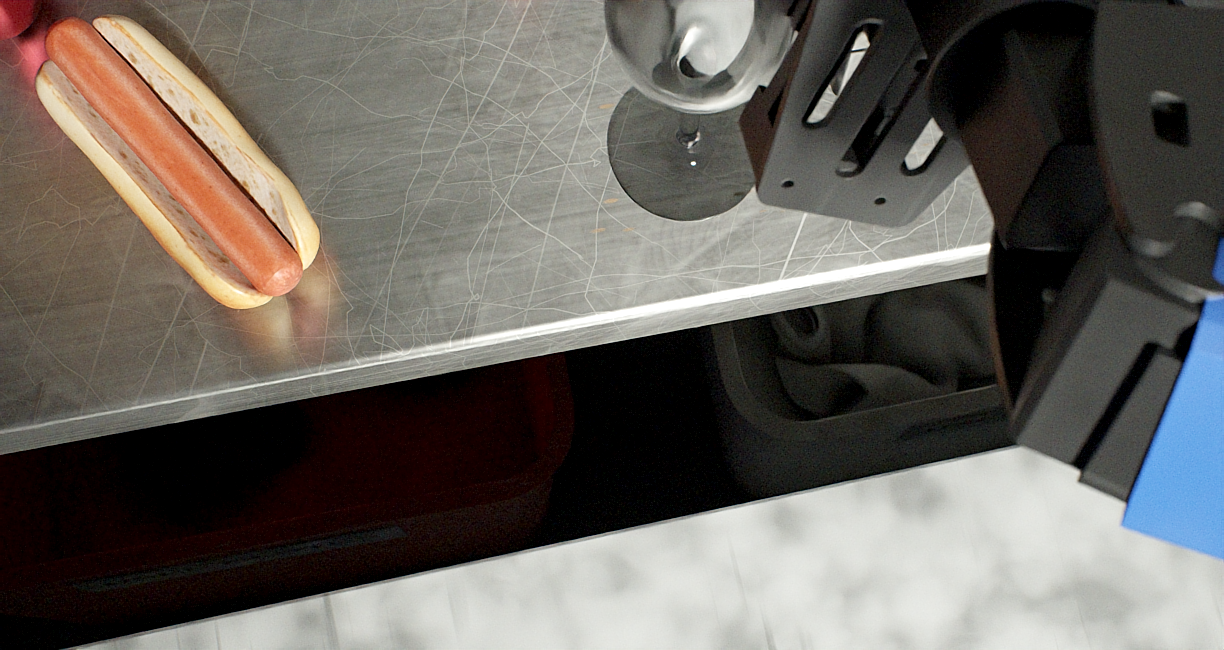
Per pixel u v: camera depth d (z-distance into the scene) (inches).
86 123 28.88
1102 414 14.36
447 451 64.77
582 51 30.74
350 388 30.75
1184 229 13.98
